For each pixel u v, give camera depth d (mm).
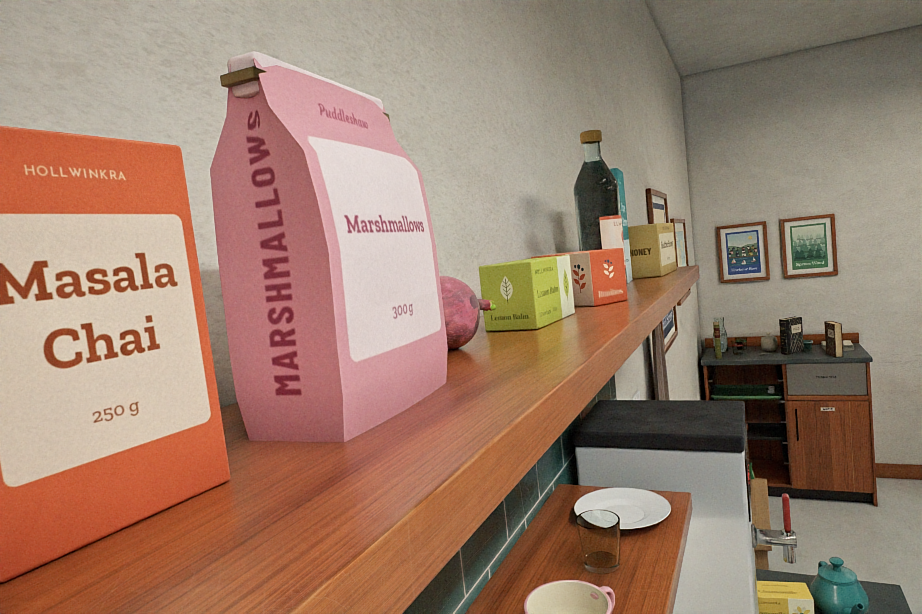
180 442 249
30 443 202
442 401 374
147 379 238
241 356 328
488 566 822
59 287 212
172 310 249
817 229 3949
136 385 234
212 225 446
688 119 4203
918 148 3681
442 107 805
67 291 215
